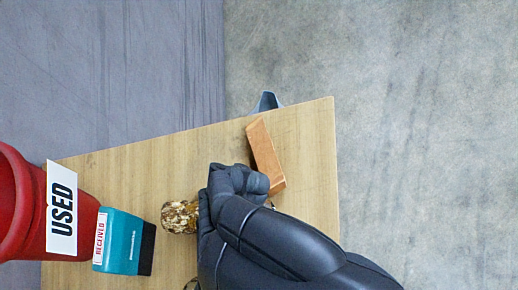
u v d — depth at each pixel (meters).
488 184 1.071
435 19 1.149
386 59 1.195
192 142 0.393
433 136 1.131
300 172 0.347
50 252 0.361
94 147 0.586
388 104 1.185
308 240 0.104
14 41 0.446
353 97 1.227
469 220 1.083
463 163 1.097
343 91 1.240
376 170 1.187
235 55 1.401
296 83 1.304
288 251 0.104
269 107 1.181
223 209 0.115
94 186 0.440
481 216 1.073
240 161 0.371
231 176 0.153
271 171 0.333
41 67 0.486
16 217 0.301
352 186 1.212
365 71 1.217
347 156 1.223
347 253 0.108
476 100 1.095
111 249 0.328
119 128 0.660
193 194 0.389
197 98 1.085
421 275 1.121
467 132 1.098
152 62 0.802
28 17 0.468
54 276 0.455
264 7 1.367
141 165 0.417
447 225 1.103
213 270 0.123
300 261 0.103
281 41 1.334
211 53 1.246
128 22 0.710
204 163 0.387
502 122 1.068
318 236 0.106
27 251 0.334
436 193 1.119
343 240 1.213
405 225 1.145
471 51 1.108
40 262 0.469
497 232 1.056
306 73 1.292
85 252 0.409
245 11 1.395
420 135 1.144
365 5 1.230
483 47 1.097
